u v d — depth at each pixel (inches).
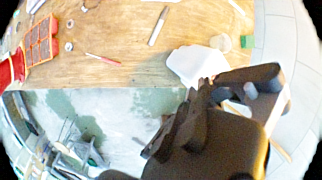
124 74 12.16
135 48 11.06
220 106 2.89
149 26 10.20
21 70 5.25
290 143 5.16
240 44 12.91
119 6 8.40
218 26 11.18
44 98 39.18
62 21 6.90
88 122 53.96
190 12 10.00
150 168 2.11
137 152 75.14
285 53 7.58
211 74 6.32
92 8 7.40
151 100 54.77
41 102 39.31
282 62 8.78
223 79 2.33
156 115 59.99
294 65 5.87
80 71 10.67
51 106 43.05
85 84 11.57
